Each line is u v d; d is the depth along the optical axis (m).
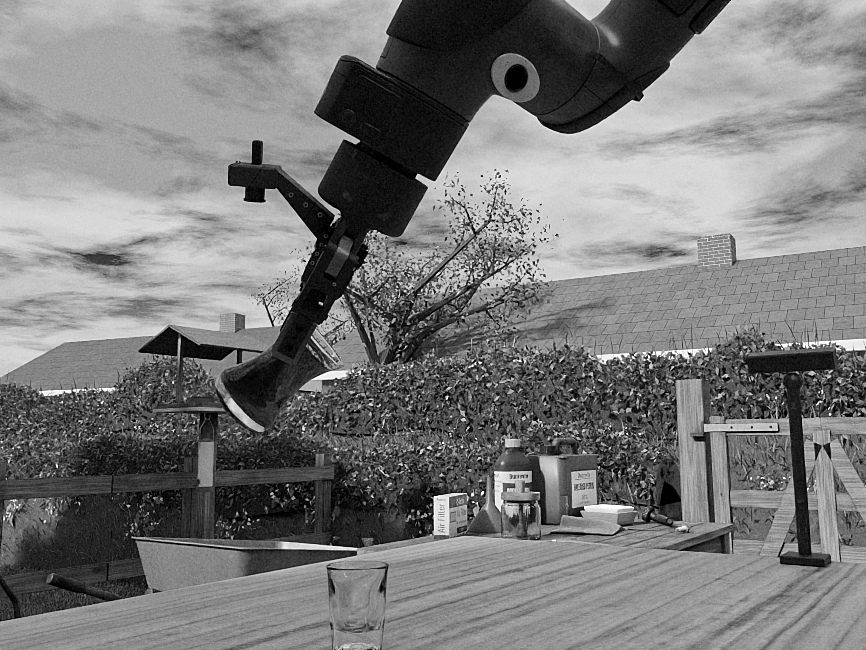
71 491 3.650
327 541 5.006
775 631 0.767
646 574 1.098
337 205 0.599
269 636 0.760
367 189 0.593
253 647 0.719
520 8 0.569
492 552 1.326
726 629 0.776
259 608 0.889
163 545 2.781
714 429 3.746
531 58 0.598
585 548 1.368
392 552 1.334
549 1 0.591
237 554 2.580
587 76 0.627
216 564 2.635
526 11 0.576
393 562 1.223
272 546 3.435
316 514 5.055
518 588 1.000
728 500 3.678
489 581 1.051
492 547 1.389
